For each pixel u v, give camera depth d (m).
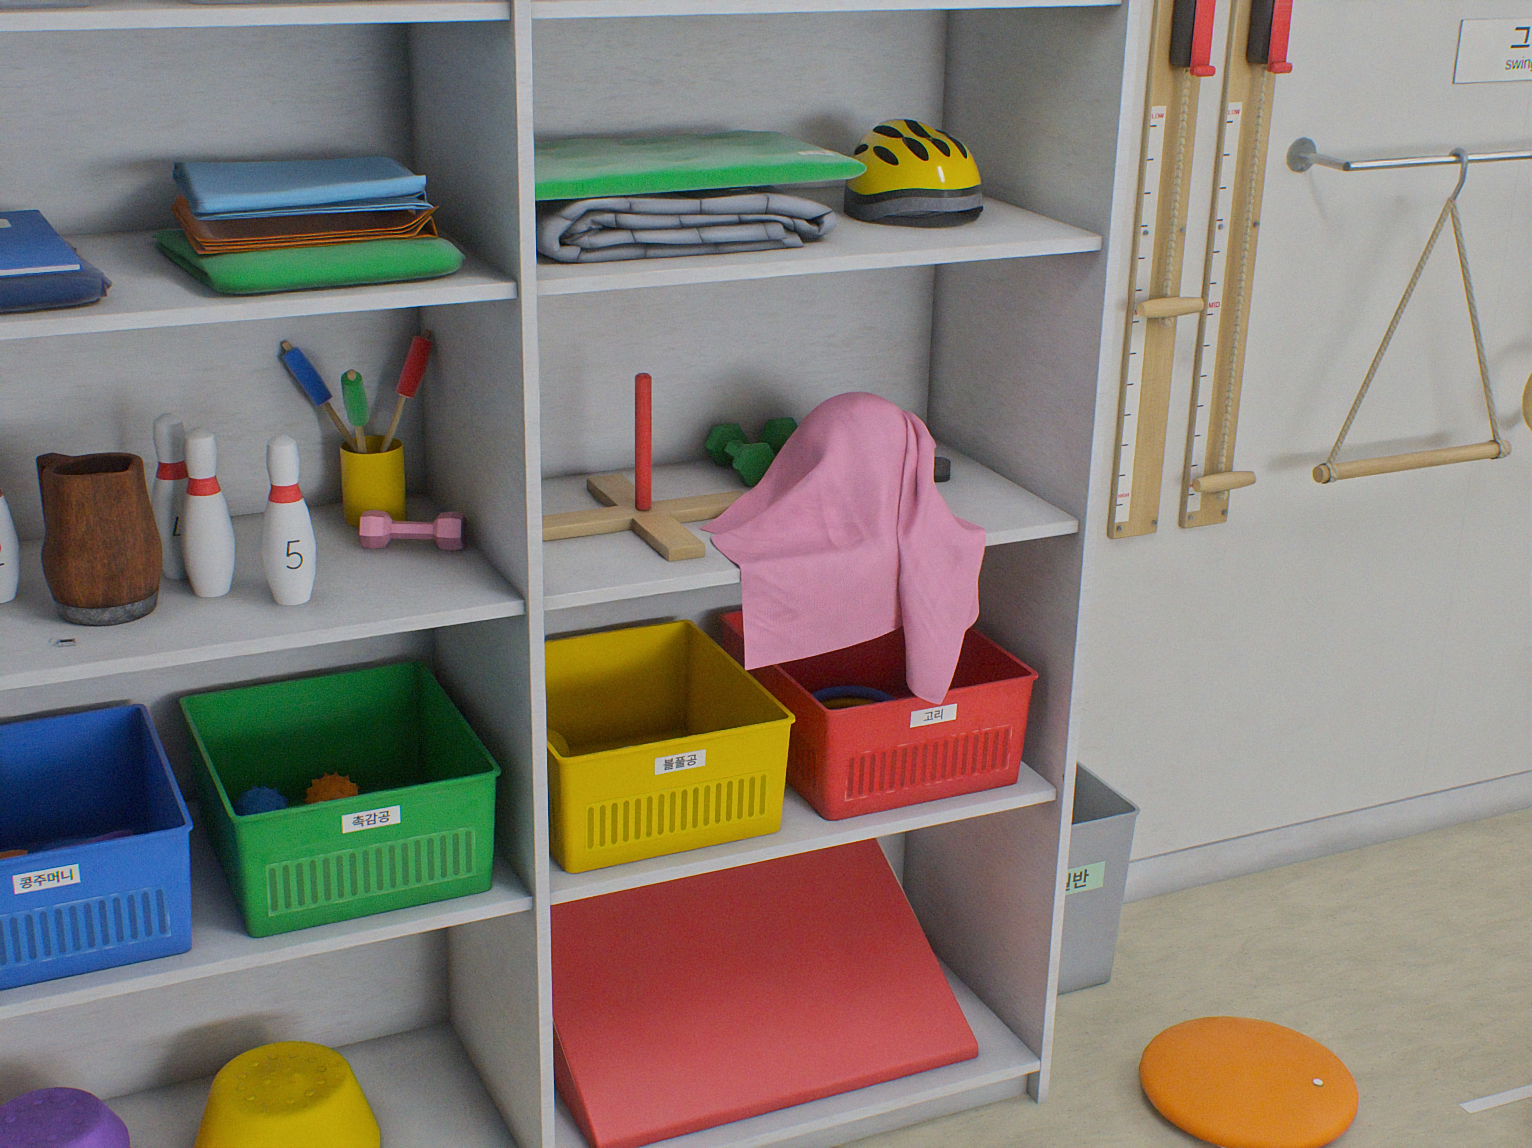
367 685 2.730
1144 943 3.415
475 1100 2.838
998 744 2.775
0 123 2.335
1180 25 2.932
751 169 2.386
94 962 2.320
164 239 2.297
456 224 2.411
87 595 2.235
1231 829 3.599
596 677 2.874
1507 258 3.411
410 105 2.528
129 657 2.182
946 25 2.804
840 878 3.101
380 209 2.220
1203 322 3.169
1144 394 3.165
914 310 2.939
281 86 2.454
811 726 2.691
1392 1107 2.997
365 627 2.286
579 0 2.147
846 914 3.057
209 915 2.447
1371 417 3.404
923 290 2.934
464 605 2.340
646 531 2.544
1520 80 3.286
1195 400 3.215
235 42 2.414
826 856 3.124
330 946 2.408
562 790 2.508
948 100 2.828
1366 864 3.687
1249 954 3.389
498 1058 2.777
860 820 2.710
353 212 2.353
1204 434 3.243
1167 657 3.394
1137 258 3.072
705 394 2.842
